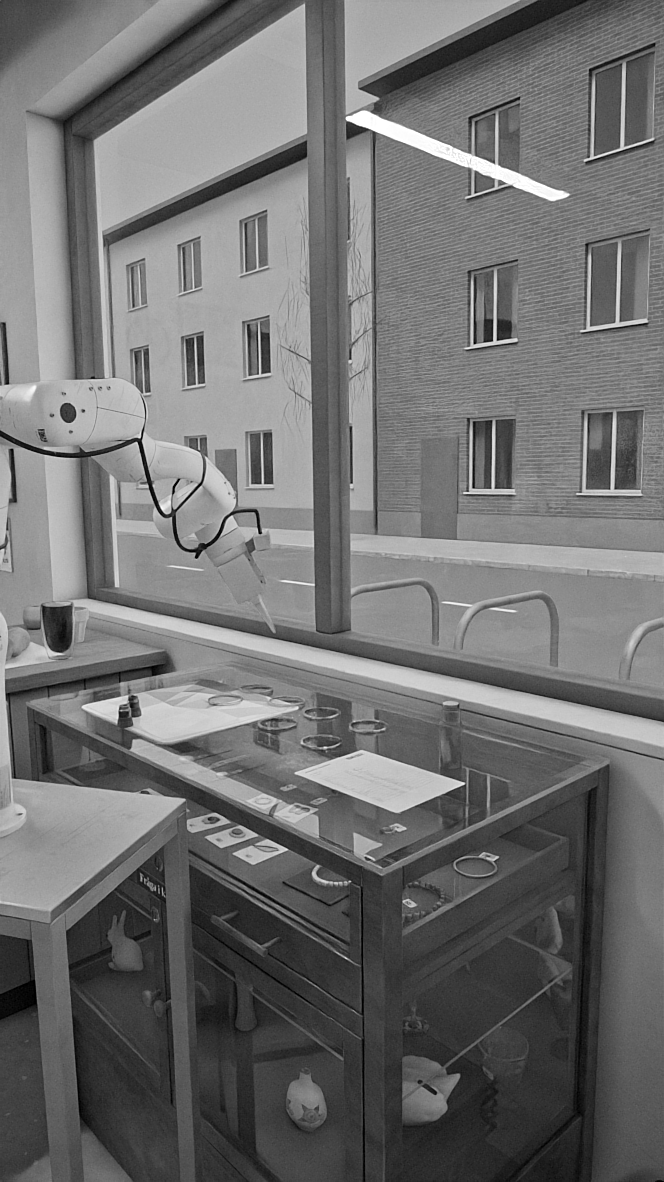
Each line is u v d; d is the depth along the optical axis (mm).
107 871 987
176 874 1175
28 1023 2091
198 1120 1249
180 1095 1229
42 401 1023
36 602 2897
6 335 2848
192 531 1382
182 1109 1232
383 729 1436
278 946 1102
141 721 1506
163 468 1265
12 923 899
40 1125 1755
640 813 1277
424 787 1176
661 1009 1285
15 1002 2129
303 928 1069
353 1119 1023
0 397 1058
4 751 1079
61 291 2706
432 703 1573
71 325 2741
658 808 1254
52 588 2785
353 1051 1009
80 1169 946
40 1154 1678
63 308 2716
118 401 1115
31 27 2482
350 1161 1037
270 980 1125
